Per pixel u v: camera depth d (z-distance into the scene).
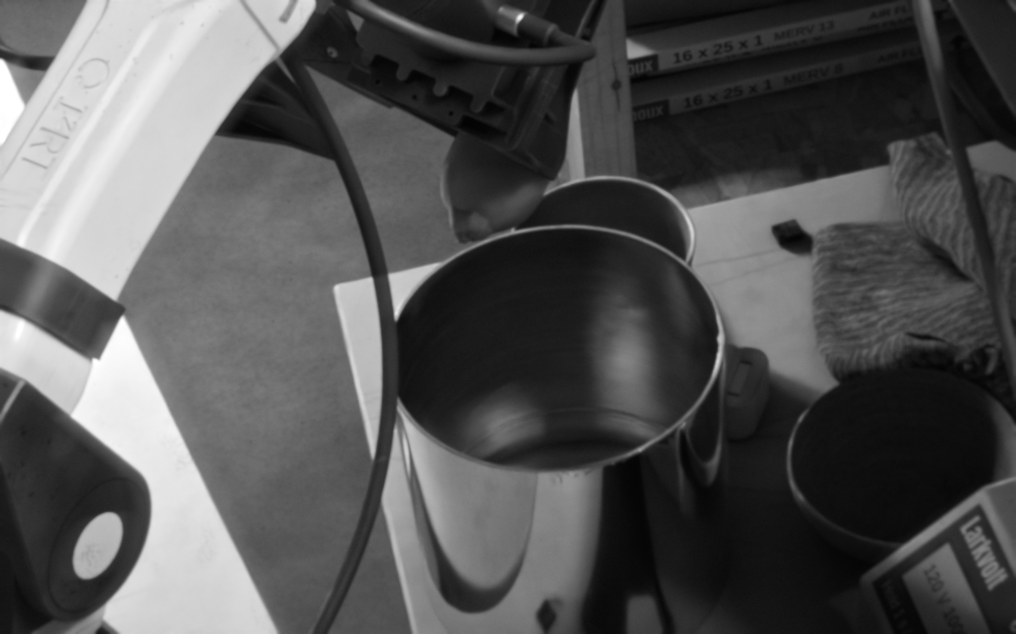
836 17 1.805
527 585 1.091
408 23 0.910
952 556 1.067
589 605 1.097
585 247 1.151
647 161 1.792
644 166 1.789
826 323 1.279
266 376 2.366
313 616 2.130
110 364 1.408
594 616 1.103
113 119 0.817
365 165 2.582
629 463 1.035
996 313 0.783
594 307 1.179
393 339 1.024
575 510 1.049
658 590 1.105
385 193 2.544
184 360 2.399
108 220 0.821
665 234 1.298
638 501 1.055
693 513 1.089
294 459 2.278
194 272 2.494
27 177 0.816
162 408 1.375
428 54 0.997
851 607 1.145
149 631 1.252
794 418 1.245
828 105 1.810
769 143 1.788
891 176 1.354
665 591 1.109
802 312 1.302
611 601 1.097
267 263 2.488
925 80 1.816
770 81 1.823
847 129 1.787
